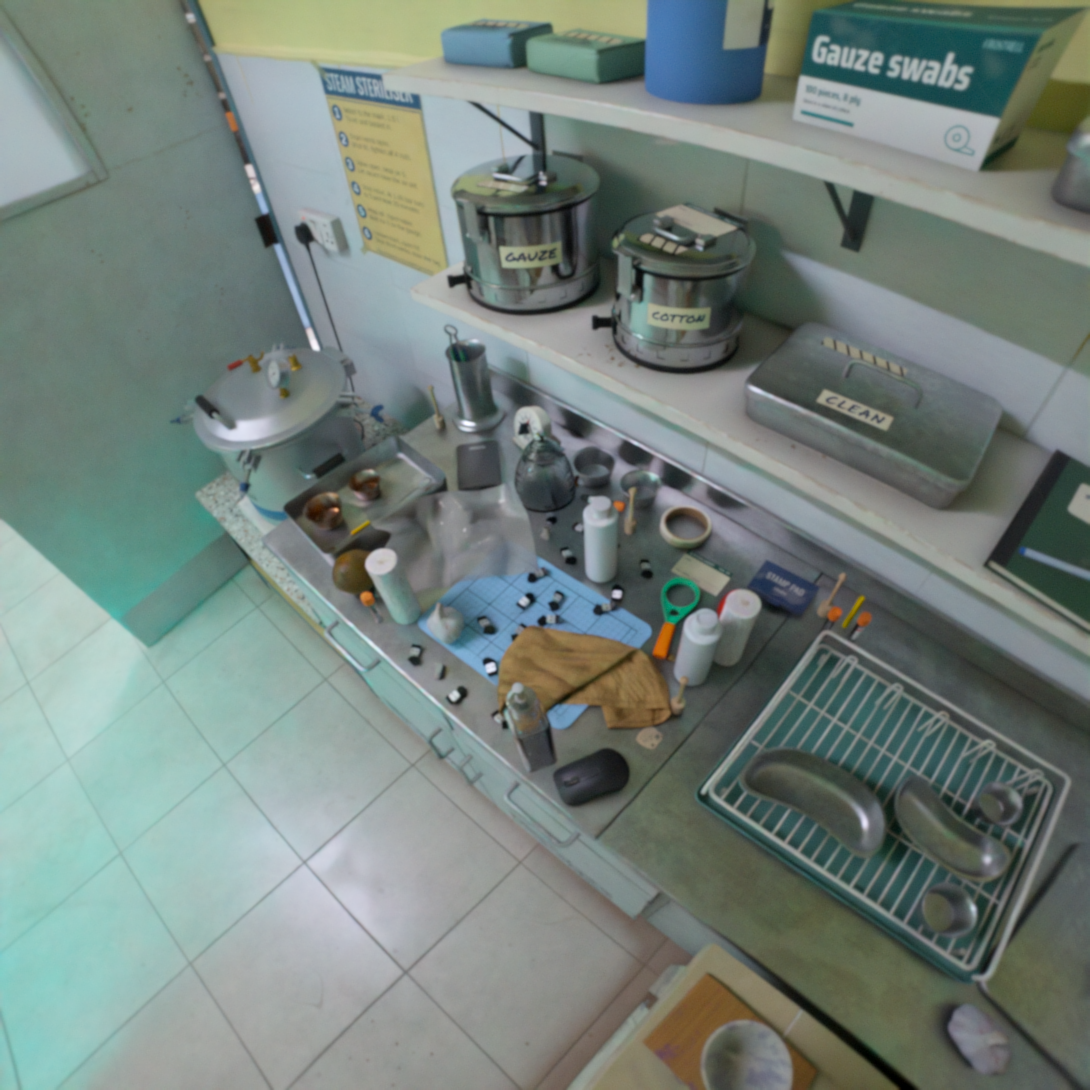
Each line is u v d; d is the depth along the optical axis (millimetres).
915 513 595
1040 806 768
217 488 1746
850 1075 595
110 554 1715
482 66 644
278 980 1378
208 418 1307
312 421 1281
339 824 1631
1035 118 466
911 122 415
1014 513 588
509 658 948
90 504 1590
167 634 2031
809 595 999
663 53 486
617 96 531
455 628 972
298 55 1034
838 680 918
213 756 1759
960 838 724
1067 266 512
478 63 638
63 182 1161
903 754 838
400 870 1551
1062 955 651
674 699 895
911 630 960
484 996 1351
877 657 937
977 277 578
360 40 927
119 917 1469
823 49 423
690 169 724
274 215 1549
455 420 1304
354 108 1041
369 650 1103
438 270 1231
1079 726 827
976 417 602
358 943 1435
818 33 418
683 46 470
